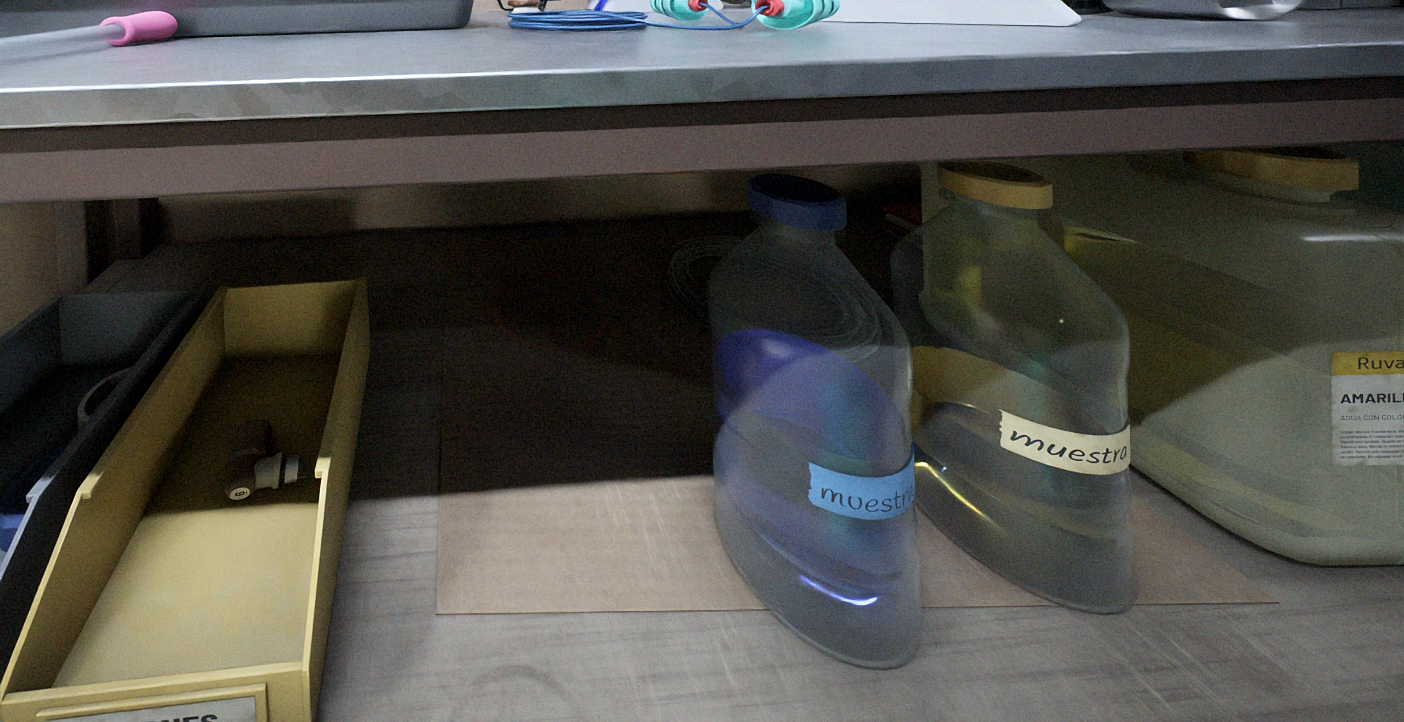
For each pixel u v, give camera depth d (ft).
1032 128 0.449
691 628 0.691
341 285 1.231
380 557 0.789
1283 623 0.680
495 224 1.952
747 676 0.642
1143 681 0.627
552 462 0.939
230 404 1.086
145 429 0.873
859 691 0.625
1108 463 0.684
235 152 0.415
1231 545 0.774
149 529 0.832
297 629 0.695
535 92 0.410
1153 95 0.454
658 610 0.710
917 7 0.771
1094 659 0.649
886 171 2.026
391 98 0.404
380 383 1.145
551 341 1.264
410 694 0.633
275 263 1.679
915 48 0.483
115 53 0.645
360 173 0.420
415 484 0.906
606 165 0.430
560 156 0.428
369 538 0.817
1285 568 0.743
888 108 0.442
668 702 0.620
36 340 1.133
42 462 0.911
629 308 1.387
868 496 0.634
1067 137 0.450
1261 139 0.460
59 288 1.714
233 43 0.749
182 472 0.932
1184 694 0.615
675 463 0.930
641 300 1.422
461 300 1.444
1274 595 0.711
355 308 1.119
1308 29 0.555
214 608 0.721
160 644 0.683
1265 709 0.601
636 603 0.719
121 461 0.804
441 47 0.610
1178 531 0.794
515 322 1.341
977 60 0.428
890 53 0.453
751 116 0.436
